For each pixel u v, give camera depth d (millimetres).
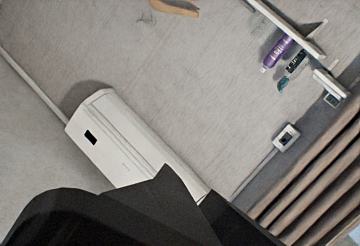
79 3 2525
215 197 141
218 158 2260
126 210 62
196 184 2245
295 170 1887
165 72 2335
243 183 2202
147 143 2294
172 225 67
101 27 2479
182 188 109
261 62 2103
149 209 68
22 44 2753
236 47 2148
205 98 2252
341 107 1968
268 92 2105
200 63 2241
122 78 2458
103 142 2318
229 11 2142
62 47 2617
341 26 1928
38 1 2655
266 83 2104
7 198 1986
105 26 2466
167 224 66
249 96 2149
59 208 56
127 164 2269
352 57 1923
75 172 2395
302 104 2042
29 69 2752
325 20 1951
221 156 2252
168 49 2311
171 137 2366
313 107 2021
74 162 2454
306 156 1855
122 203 62
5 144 2239
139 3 2354
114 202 62
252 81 2133
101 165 2345
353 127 1757
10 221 1901
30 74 2753
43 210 56
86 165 2497
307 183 1879
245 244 118
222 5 2153
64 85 2645
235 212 127
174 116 2343
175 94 2325
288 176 1898
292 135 2038
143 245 58
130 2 2378
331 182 1982
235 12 2129
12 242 57
